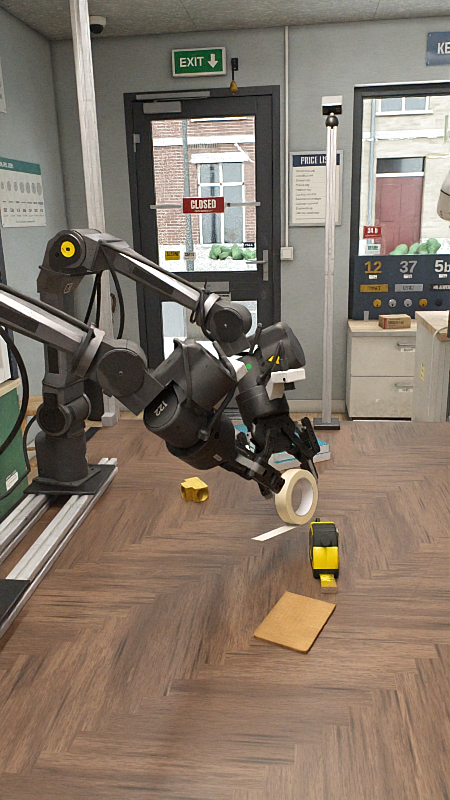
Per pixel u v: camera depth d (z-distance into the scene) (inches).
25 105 144.21
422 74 150.43
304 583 33.81
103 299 58.11
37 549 35.82
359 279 166.57
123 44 156.06
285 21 147.21
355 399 158.89
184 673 27.36
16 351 26.69
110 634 30.07
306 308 169.12
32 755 23.36
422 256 163.14
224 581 34.20
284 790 21.66
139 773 22.48
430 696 25.68
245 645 29.04
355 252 166.84
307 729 24.20
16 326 26.04
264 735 23.98
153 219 167.62
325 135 156.62
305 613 30.98
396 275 165.21
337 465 49.58
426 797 21.26
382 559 35.94
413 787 21.64
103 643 29.45
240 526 40.23
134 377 26.96
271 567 35.44
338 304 167.86
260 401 37.14
